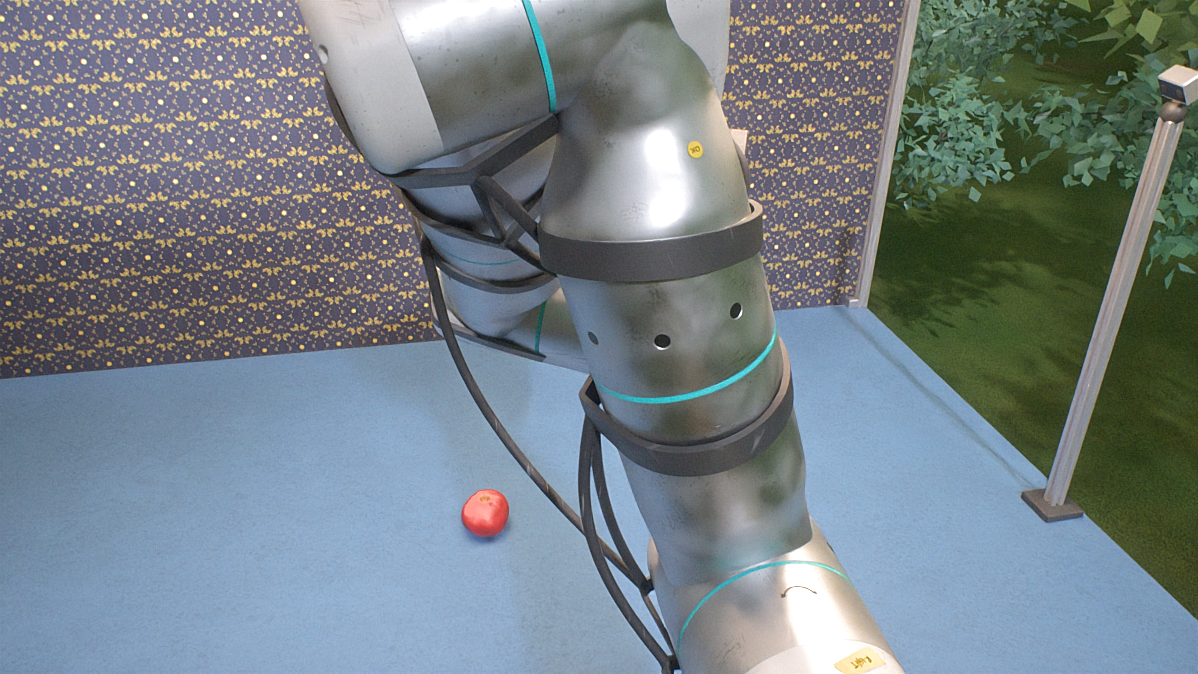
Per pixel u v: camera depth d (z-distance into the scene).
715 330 0.479
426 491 1.398
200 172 1.551
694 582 0.598
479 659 1.127
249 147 1.551
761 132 1.744
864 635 0.542
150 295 1.625
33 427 1.512
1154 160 1.152
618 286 0.464
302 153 1.574
